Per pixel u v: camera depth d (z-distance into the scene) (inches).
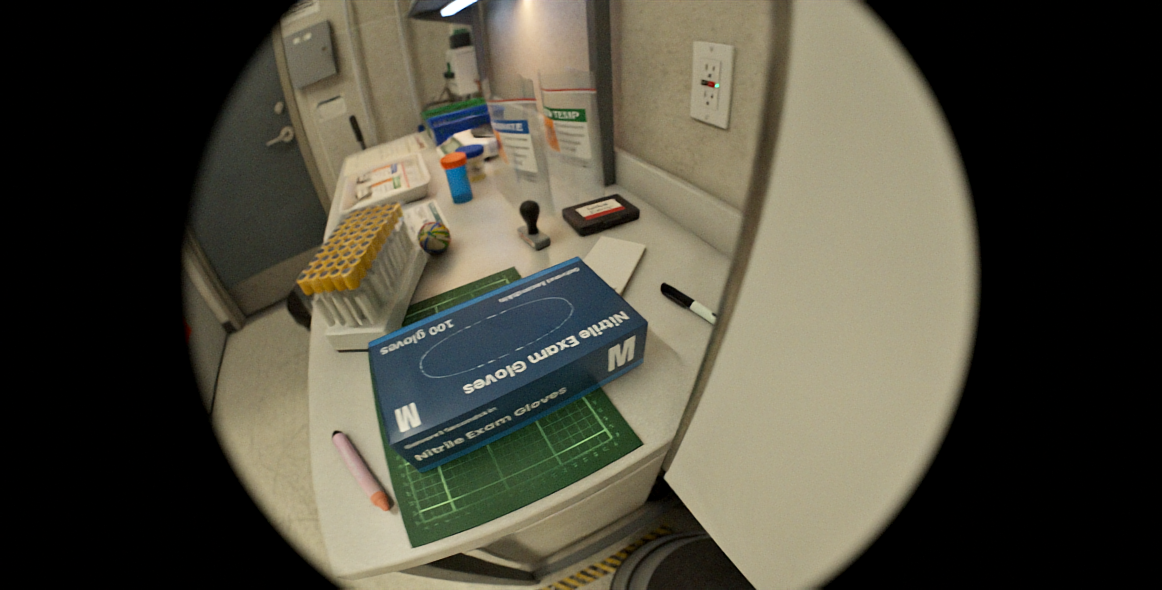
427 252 20.13
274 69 44.57
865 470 2.92
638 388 13.14
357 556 7.72
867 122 2.06
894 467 2.50
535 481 10.37
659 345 14.70
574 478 10.42
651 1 16.44
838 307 2.97
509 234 22.08
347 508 9.11
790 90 2.59
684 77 17.44
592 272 14.57
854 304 2.78
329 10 42.33
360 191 26.86
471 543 8.99
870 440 2.83
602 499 25.34
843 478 3.27
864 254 2.54
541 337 12.01
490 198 26.28
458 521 9.19
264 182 56.03
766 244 3.61
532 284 14.19
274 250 64.91
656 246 20.22
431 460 10.30
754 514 5.41
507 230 22.47
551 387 11.41
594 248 19.81
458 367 11.14
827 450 3.49
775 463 4.53
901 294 2.27
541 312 12.95
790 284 3.48
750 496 5.40
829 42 2.00
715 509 6.87
